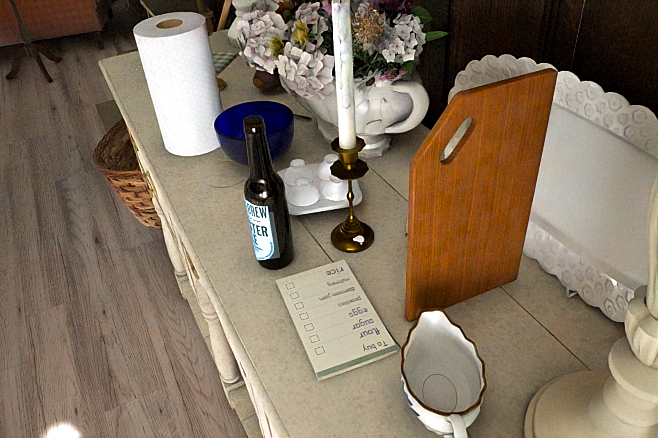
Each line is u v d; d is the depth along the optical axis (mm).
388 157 1002
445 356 628
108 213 2396
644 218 635
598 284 687
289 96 1218
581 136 694
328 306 723
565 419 541
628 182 646
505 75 767
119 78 1358
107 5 4185
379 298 738
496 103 552
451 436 543
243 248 833
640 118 600
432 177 574
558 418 546
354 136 720
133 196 1961
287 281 764
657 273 389
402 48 771
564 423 538
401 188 927
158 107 1003
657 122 583
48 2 3678
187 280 1913
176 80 954
